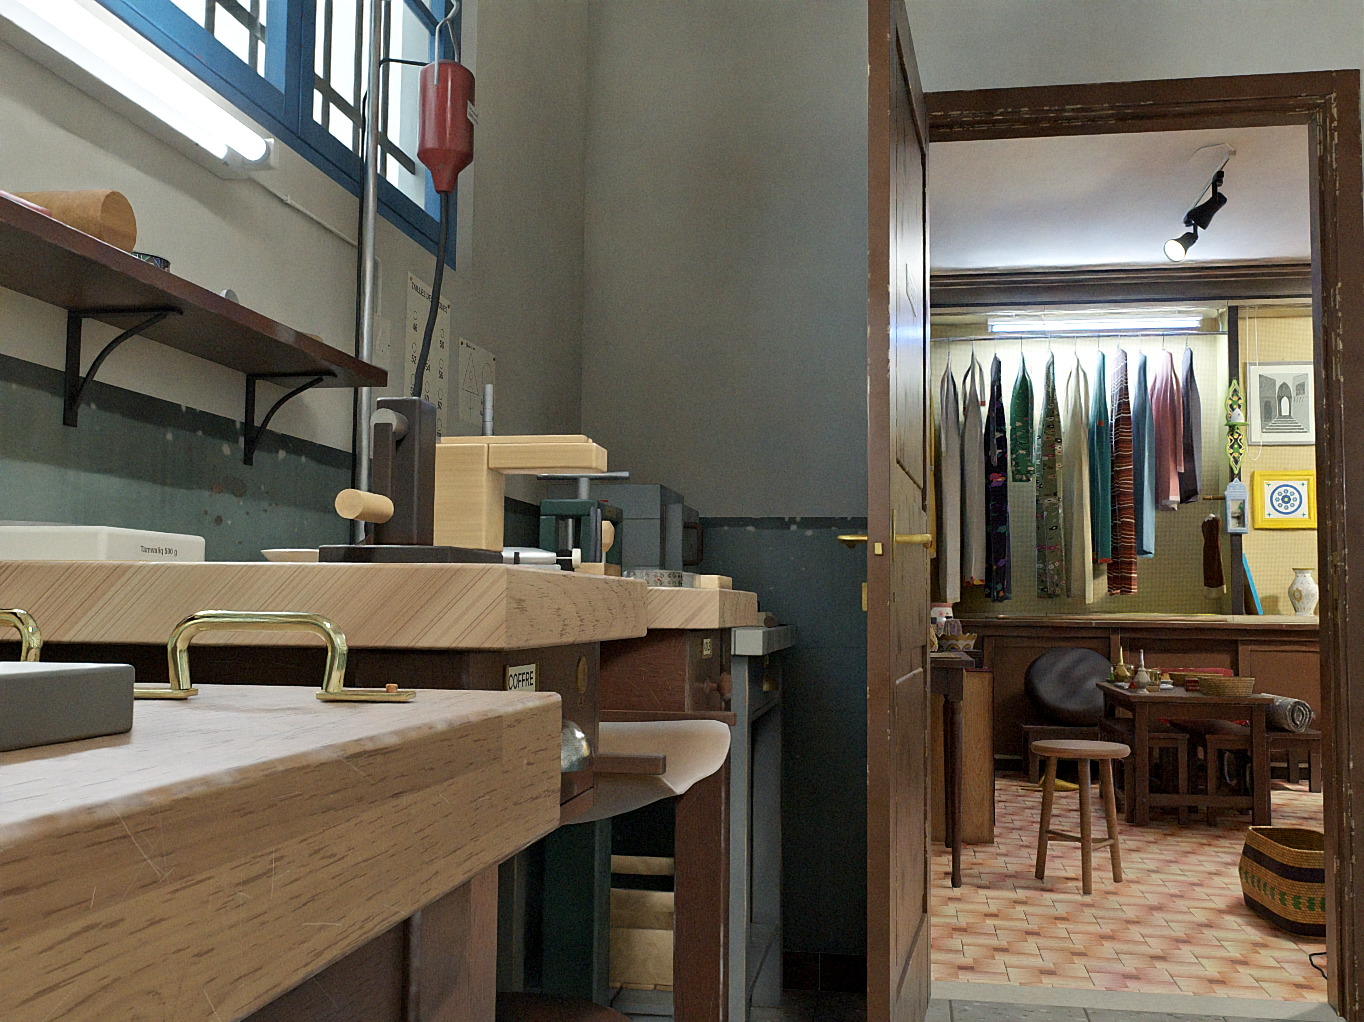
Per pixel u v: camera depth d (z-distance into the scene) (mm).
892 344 2257
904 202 2549
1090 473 7621
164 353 1440
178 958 278
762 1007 2958
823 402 3183
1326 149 3040
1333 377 2991
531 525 2846
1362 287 2983
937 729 5132
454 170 1842
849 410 3171
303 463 1771
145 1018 266
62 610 712
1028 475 7518
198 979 285
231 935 299
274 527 1689
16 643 765
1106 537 7310
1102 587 7839
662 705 1436
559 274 3079
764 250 3233
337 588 686
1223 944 3566
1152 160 5755
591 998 1967
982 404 7393
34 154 1226
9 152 1191
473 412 2463
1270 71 3062
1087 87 3118
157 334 1383
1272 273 7497
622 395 3268
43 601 714
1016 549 7938
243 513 1610
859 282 3188
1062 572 7239
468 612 673
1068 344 7972
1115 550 7521
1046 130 3239
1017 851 4912
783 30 3264
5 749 331
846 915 3088
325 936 348
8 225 987
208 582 699
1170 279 7615
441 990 520
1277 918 3727
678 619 1426
